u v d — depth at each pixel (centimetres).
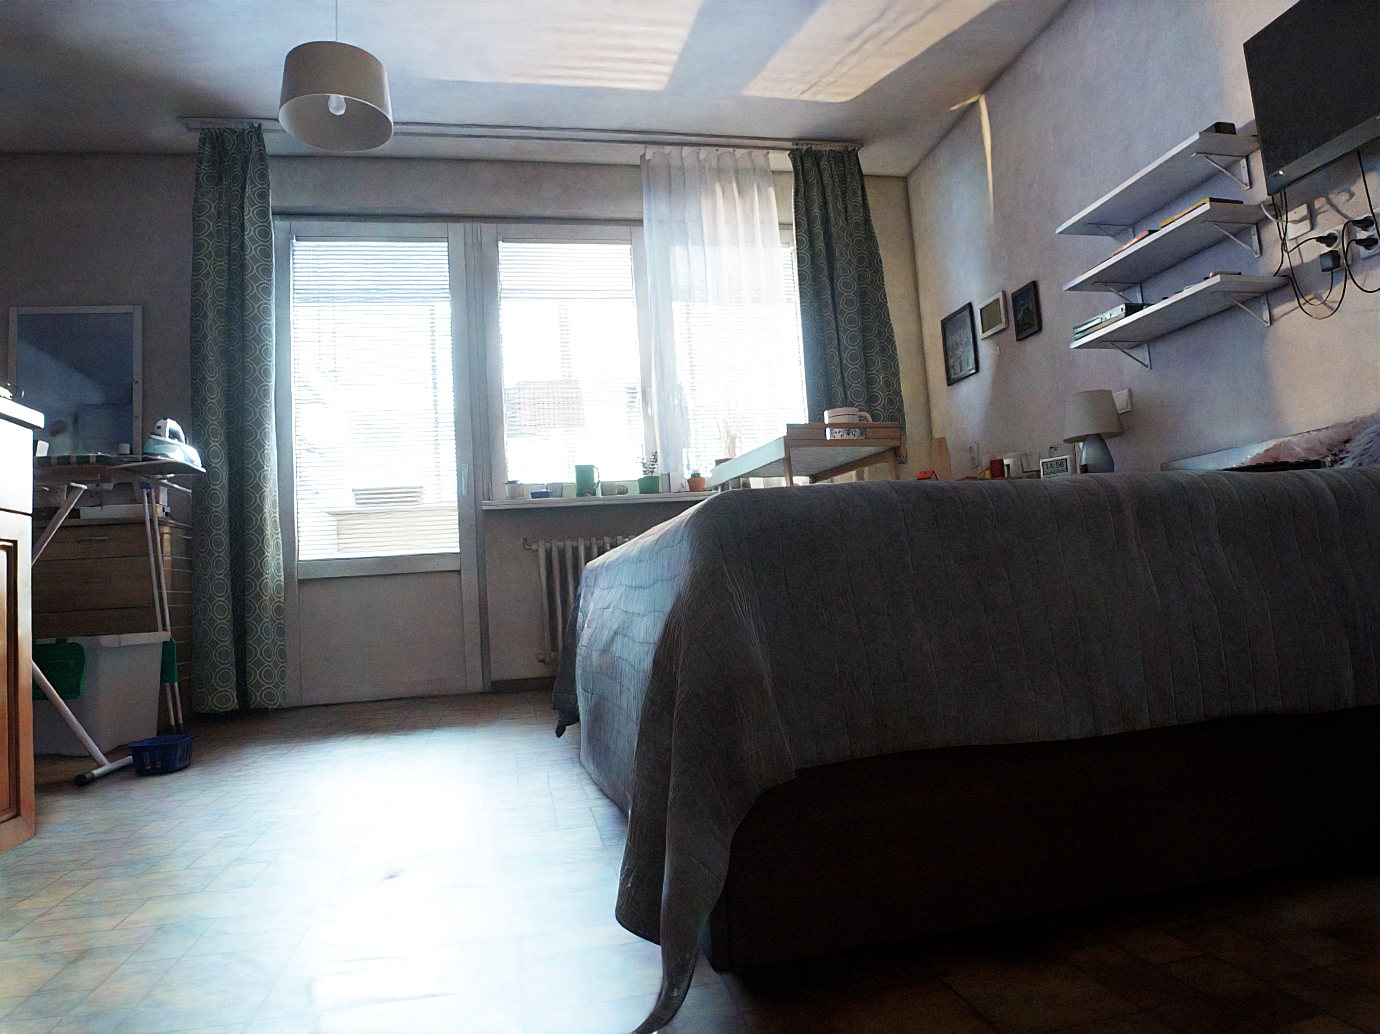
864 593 91.0
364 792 196.8
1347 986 77.0
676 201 441.7
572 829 154.6
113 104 349.3
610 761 136.9
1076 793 93.4
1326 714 101.6
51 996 93.4
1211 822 96.7
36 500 259.3
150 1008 89.8
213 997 92.1
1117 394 314.9
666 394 438.3
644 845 88.2
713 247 419.7
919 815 89.4
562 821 160.6
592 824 157.2
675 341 442.2
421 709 354.1
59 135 367.4
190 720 361.6
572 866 132.9
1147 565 99.0
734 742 84.5
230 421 361.8
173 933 112.1
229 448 360.9
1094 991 81.3
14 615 137.4
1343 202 223.7
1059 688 92.8
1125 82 301.7
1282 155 228.1
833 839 87.2
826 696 87.2
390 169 412.6
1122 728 93.6
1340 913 93.0
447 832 157.5
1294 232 238.2
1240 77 253.3
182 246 389.0
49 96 339.1
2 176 375.2
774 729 80.8
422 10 310.6
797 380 456.1
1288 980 79.4
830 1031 78.0
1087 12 318.6
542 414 426.5
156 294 384.5
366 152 406.6
